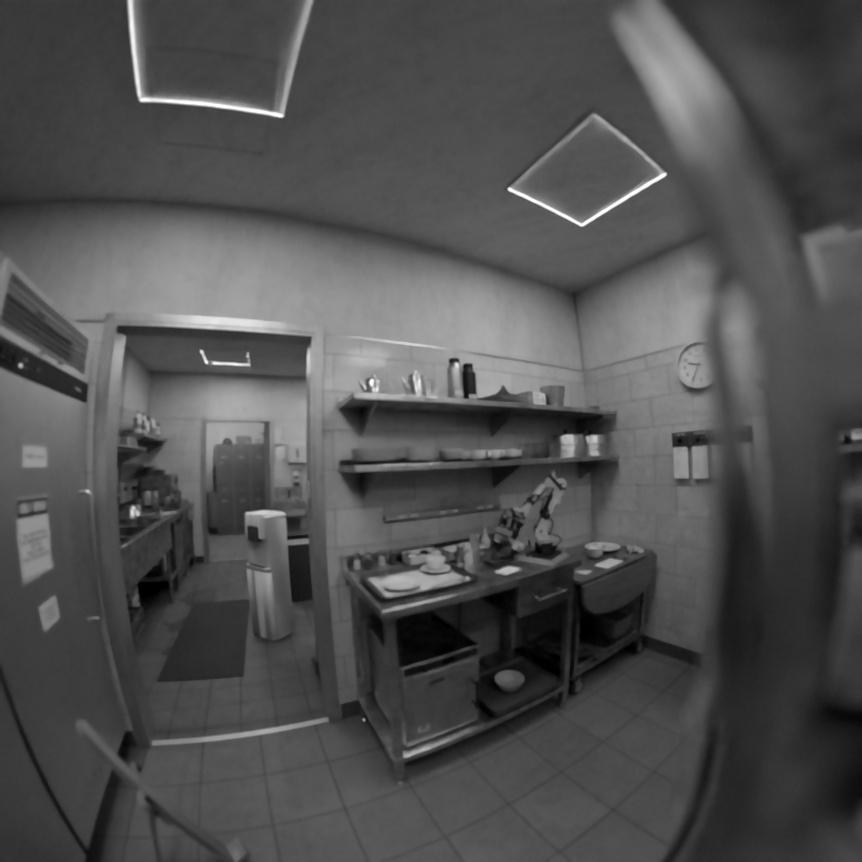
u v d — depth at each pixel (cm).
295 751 132.1
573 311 271.7
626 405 234.2
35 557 74.1
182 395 453.4
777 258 13.8
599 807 91.0
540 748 132.0
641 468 222.9
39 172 89.8
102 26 45.2
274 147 121.9
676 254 191.4
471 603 203.9
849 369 11.1
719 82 19.1
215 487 650.8
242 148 118.8
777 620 13.6
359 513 177.6
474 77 94.8
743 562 24.7
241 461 665.5
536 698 151.9
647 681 168.5
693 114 16.1
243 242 159.5
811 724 17.8
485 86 98.6
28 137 69.9
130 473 326.3
